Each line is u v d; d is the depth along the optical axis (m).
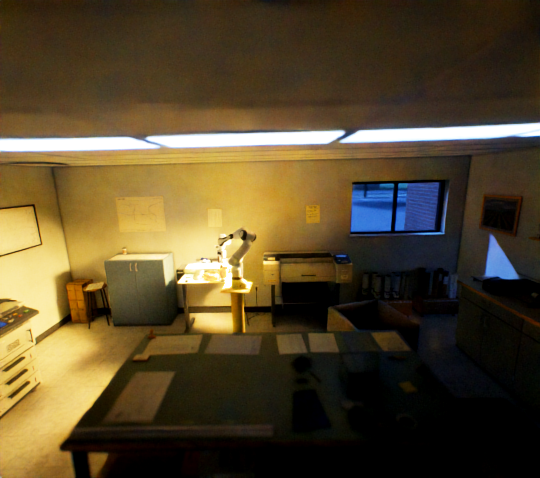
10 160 3.293
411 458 1.827
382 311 3.397
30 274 4.116
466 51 0.616
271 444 1.513
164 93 0.846
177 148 2.379
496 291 3.196
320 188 4.573
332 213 4.653
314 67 0.673
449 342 3.963
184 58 0.605
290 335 2.517
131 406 1.769
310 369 2.066
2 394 2.823
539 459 2.362
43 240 4.361
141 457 1.811
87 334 4.422
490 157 4.059
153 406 1.764
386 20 0.479
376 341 2.388
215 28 0.488
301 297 4.542
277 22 0.474
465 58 0.653
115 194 4.644
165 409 1.739
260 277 4.898
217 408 1.736
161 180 4.586
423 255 4.774
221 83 0.770
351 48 0.578
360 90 0.866
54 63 0.624
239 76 0.720
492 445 1.489
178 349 2.351
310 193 4.592
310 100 0.966
